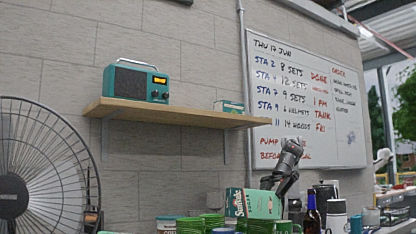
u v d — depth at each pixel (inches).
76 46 47.55
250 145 65.82
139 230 48.99
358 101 95.86
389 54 257.09
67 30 46.97
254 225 41.59
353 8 197.95
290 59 77.77
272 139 69.27
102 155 47.33
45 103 43.55
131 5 54.46
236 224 46.44
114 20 52.10
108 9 51.69
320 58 86.25
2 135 24.08
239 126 58.59
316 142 78.77
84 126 46.59
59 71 45.44
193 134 58.02
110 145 48.59
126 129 50.60
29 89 42.39
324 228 57.87
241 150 64.17
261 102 69.04
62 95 45.24
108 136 48.63
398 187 176.66
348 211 84.49
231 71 65.97
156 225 50.86
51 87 44.39
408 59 221.64
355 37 102.79
